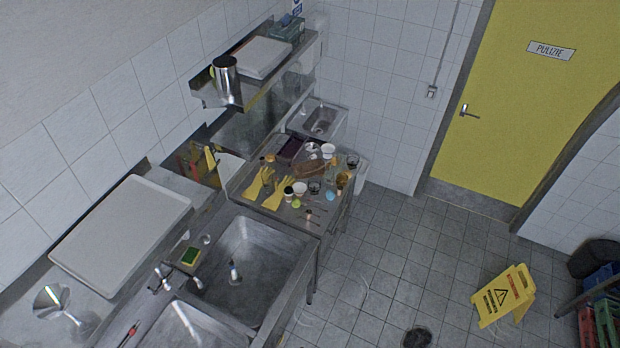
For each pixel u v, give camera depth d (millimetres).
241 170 2362
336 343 2570
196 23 1534
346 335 2607
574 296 2781
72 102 1133
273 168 2499
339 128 2885
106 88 1238
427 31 2357
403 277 2910
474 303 2762
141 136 1478
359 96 2963
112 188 1417
